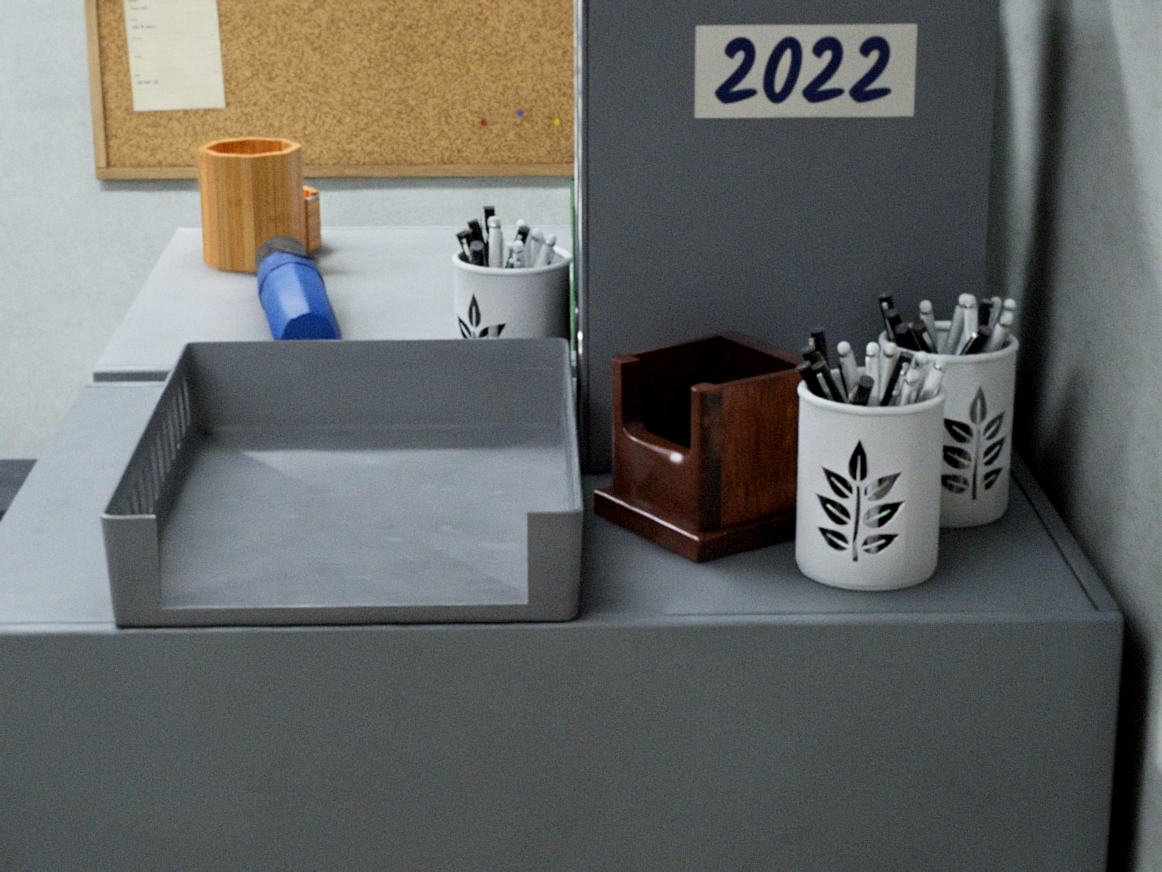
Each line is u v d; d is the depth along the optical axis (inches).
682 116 56.72
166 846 51.25
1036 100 61.95
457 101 152.65
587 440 61.53
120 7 150.25
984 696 50.69
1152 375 50.89
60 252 155.54
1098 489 55.74
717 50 56.25
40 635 49.69
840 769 51.13
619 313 58.17
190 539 54.44
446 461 59.79
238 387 61.99
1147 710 51.60
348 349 61.80
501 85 152.41
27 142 153.27
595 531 55.33
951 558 53.58
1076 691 50.72
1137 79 51.87
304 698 50.28
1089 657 50.48
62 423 63.45
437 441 61.35
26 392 158.39
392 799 51.06
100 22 150.51
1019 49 63.98
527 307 62.48
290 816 51.12
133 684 50.08
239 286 77.63
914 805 51.44
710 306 58.18
